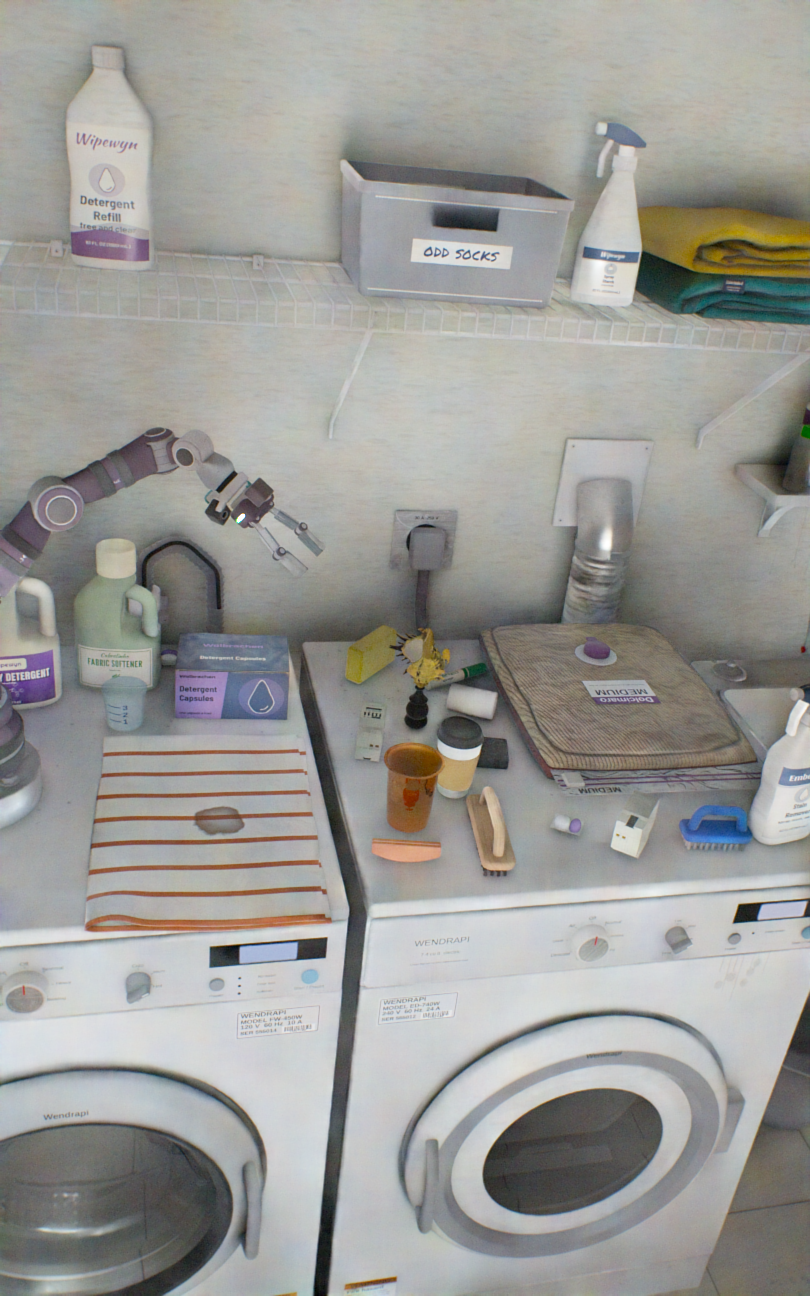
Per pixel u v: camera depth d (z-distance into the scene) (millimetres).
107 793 1500
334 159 1685
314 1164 1578
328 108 1649
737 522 2162
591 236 1613
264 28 1581
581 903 1444
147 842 1420
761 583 2245
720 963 1560
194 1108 1420
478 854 1472
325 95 1640
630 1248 1865
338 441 1903
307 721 1876
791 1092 2247
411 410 1905
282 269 1746
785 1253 2076
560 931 1452
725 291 1624
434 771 1500
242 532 1945
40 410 1769
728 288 1622
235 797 1521
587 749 1632
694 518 2136
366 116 1666
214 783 1543
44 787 1500
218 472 1366
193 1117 1416
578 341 1584
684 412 2021
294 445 1889
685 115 1767
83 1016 1348
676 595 2214
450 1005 1480
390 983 1430
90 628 1668
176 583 1965
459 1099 1525
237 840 1442
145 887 1345
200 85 1598
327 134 1666
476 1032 1518
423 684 1684
